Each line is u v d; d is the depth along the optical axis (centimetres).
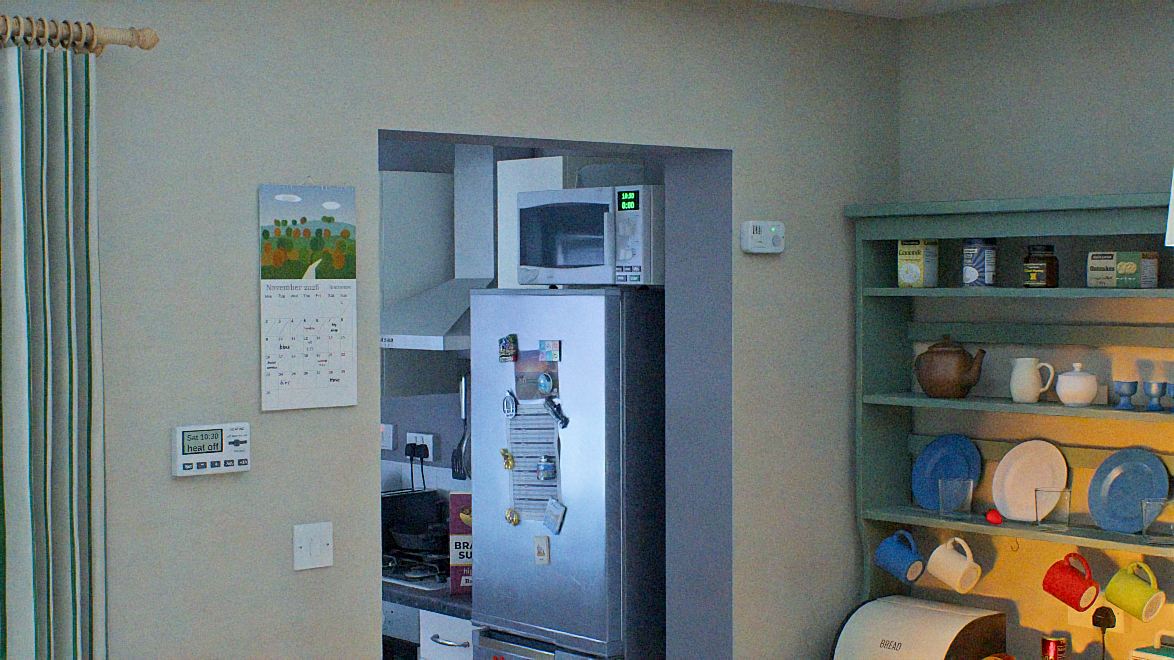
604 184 521.8
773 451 433.0
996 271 438.5
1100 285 396.8
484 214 562.9
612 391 449.2
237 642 340.4
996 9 436.5
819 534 444.2
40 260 300.2
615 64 397.5
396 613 531.7
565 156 512.4
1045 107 426.7
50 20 313.6
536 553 469.0
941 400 426.6
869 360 446.0
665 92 407.3
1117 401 414.3
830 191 443.6
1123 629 410.9
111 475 323.1
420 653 524.1
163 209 328.3
